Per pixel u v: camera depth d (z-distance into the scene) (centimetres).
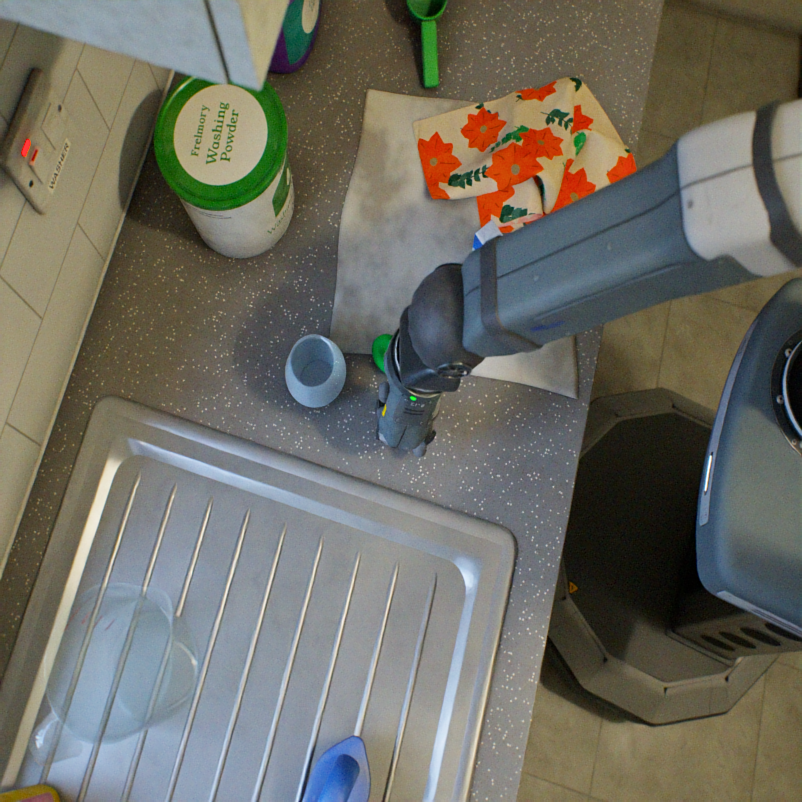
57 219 86.4
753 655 140.2
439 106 104.5
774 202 46.8
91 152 90.3
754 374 87.2
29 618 88.7
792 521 83.4
